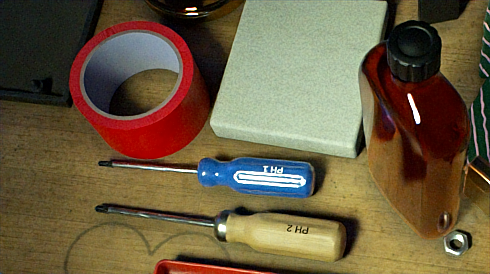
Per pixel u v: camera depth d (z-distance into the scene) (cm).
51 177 63.4
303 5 64.9
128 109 65.2
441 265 59.5
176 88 59.5
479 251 59.7
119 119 58.8
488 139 62.6
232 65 63.2
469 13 66.9
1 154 64.3
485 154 62.1
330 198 61.7
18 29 68.2
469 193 60.1
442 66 65.3
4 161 64.0
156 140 60.9
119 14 68.4
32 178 63.4
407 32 41.5
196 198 62.2
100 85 63.3
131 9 68.5
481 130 62.9
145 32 61.3
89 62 60.8
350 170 62.4
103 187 62.9
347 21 64.2
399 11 67.2
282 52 63.4
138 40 62.3
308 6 64.8
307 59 63.1
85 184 63.0
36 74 66.6
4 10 68.9
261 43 63.8
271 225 57.6
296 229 57.3
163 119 58.9
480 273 59.1
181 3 65.4
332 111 61.4
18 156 64.1
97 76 62.5
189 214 61.8
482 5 67.1
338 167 62.6
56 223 62.0
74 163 63.7
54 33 67.9
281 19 64.5
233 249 60.6
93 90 62.0
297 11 64.7
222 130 62.3
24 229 61.9
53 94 65.8
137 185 62.8
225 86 62.6
